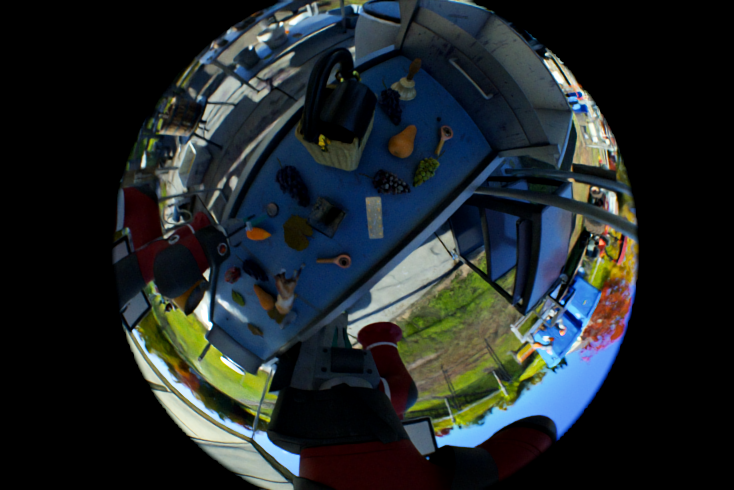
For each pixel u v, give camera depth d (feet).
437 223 1.385
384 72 0.841
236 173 3.359
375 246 1.534
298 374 1.425
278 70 1.965
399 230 1.492
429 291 5.616
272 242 1.423
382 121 1.090
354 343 6.490
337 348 0.445
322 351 0.465
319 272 1.593
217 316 1.826
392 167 1.267
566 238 1.292
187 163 2.078
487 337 7.956
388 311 5.796
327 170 1.230
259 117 2.751
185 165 2.022
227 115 2.270
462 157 1.245
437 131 1.140
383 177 1.129
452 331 6.841
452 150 1.217
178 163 2.111
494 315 6.980
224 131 2.551
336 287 1.678
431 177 1.319
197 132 1.966
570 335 3.389
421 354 7.428
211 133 2.348
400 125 1.113
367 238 1.497
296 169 1.191
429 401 14.435
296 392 0.229
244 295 1.652
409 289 5.469
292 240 1.417
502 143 0.964
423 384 10.103
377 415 0.193
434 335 6.804
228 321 1.869
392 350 1.626
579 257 5.391
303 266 1.506
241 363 1.944
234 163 3.203
